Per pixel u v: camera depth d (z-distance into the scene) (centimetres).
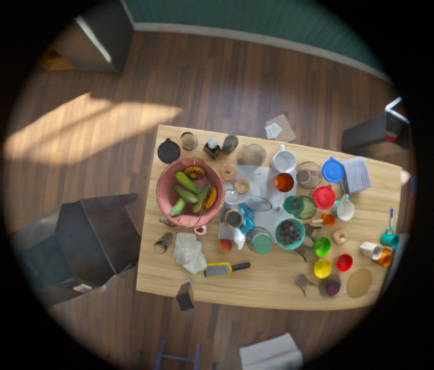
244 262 92.9
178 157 77.2
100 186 180.1
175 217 80.0
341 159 94.4
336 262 89.8
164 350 175.0
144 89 182.9
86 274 77.7
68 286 72.3
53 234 71.3
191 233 93.4
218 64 183.5
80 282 73.6
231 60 183.7
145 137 181.5
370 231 93.2
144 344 175.2
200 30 178.9
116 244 109.8
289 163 92.0
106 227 108.4
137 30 184.9
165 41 184.4
